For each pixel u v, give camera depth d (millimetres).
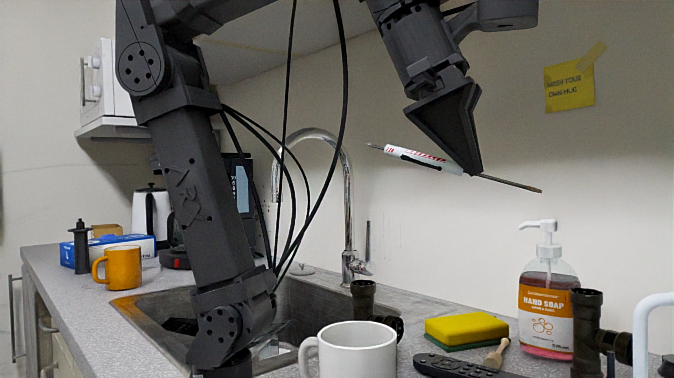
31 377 1565
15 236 1797
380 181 1059
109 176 2004
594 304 536
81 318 857
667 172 616
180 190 455
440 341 670
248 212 1381
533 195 767
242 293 439
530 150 768
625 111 653
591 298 536
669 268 618
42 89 1848
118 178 2026
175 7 449
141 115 460
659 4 616
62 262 1374
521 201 784
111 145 2008
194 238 454
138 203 1636
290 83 1346
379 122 1054
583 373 545
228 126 502
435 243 937
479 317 714
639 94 639
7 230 1781
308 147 1285
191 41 519
